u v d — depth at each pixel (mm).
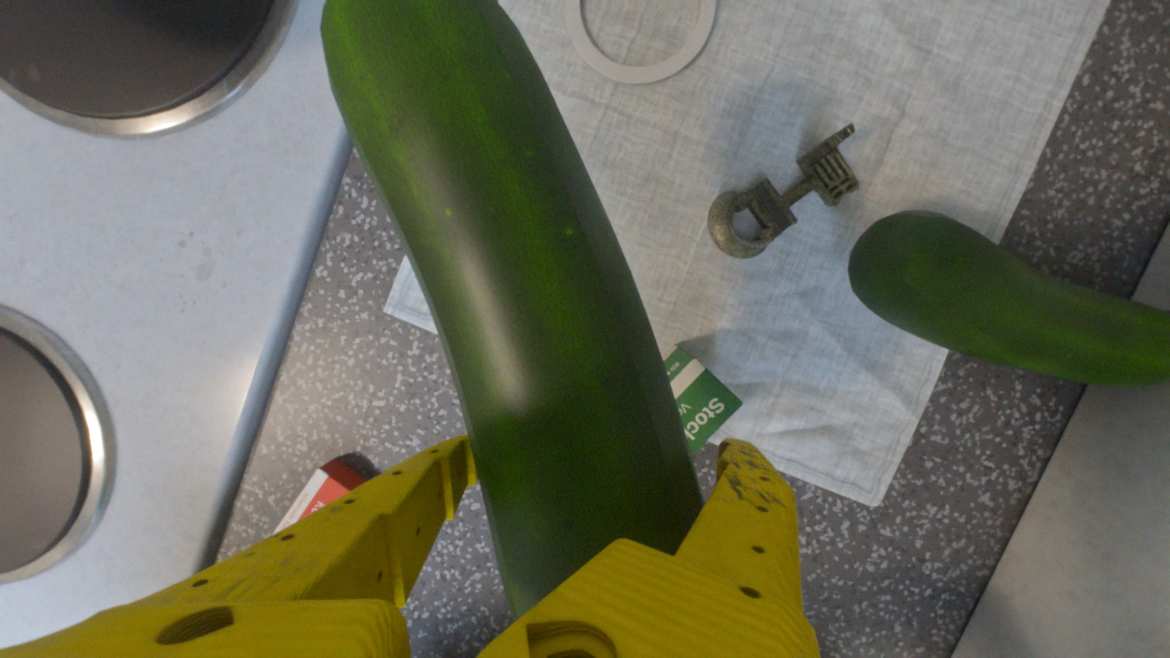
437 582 227
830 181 198
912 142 202
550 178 71
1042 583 195
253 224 213
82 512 223
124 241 216
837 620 222
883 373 210
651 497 71
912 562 218
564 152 75
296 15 205
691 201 206
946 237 150
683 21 201
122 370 221
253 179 212
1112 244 204
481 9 68
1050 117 199
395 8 64
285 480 225
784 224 200
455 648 229
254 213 213
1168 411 176
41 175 215
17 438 217
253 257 215
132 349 220
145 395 222
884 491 215
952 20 197
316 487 209
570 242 72
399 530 65
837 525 218
